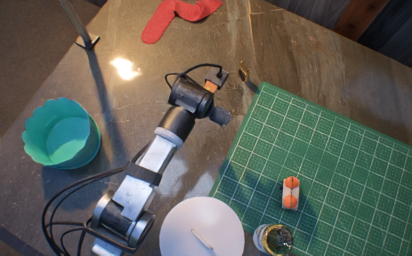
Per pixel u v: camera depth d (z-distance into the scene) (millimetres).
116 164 947
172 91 599
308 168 950
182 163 952
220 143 974
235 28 1111
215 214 886
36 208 900
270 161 955
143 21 1115
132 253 535
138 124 990
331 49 1090
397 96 1036
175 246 858
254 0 1153
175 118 575
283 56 1077
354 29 1111
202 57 1070
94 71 1048
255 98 1022
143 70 1051
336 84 1046
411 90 1044
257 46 1088
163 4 1137
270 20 1125
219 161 956
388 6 1174
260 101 1018
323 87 1042
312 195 923
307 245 877
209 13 1123
